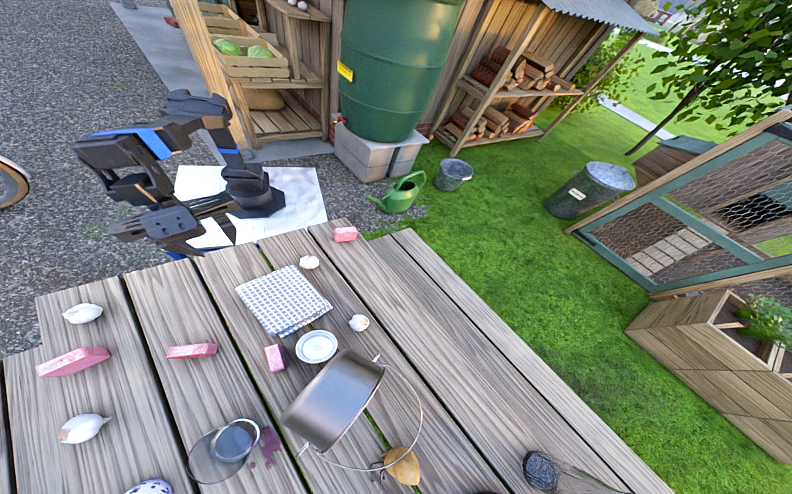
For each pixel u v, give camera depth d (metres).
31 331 1.035
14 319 1.047
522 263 1.886
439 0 1.057
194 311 0.580
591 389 1.410
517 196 2.412
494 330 1.030
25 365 0.667
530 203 2.388
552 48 2.376
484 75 2.049
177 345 0.534
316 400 0.395
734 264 2.519
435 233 1.877
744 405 1.381
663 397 1.477
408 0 1.041
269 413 0.513
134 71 2.279
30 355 0.681
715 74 2.425
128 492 0.385
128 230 0.326
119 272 1.243
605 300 1.843
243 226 0.823
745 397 1.360
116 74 2.194
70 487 0.393
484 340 0.994
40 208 1.348
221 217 0.389
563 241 2.151
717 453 1.342
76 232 1.313
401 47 1.182
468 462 0.522
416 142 1.845
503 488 0.508
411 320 0.680
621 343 1.644
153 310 0.563
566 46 2.443
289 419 0.395
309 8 1.480
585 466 0.809
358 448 0.497
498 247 1.934
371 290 0.708
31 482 0.557
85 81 2.049
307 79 1.705
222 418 0.480
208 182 0.900
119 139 0.280
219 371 0.522
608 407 1.370
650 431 1.341
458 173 2.225
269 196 0.856
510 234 2.056
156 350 0.521
